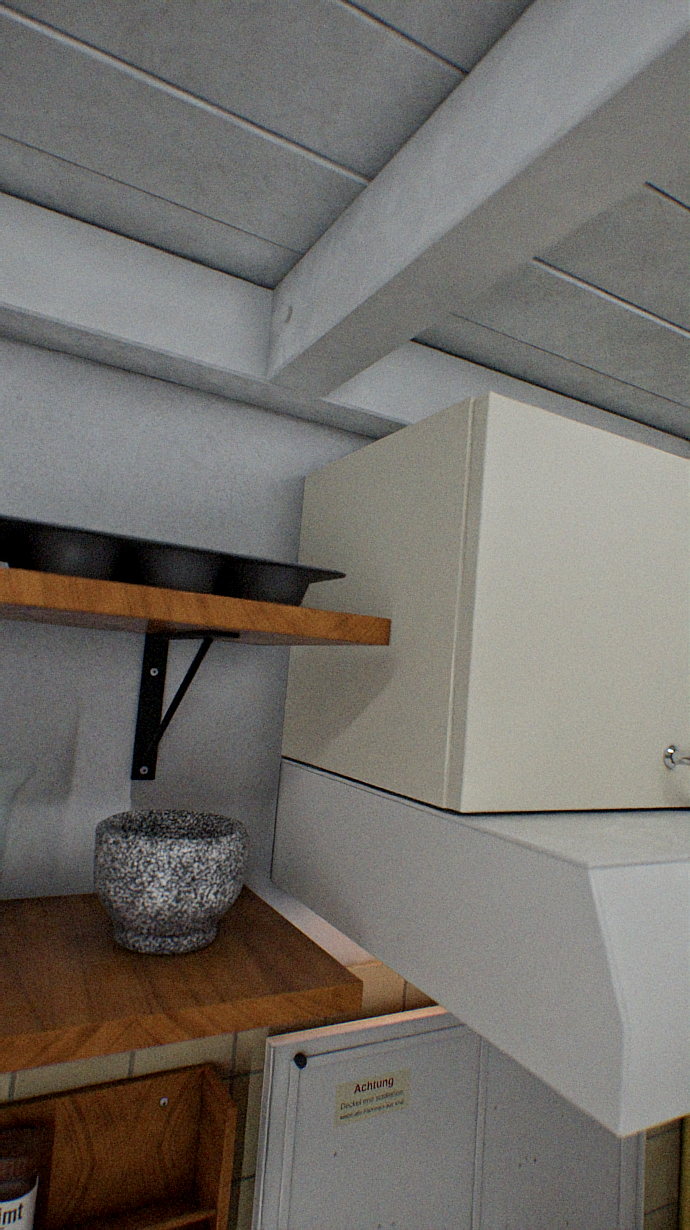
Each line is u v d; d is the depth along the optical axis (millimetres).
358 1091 796
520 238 464
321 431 836
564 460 580
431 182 481
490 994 469
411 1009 862
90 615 483
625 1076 378
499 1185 886
